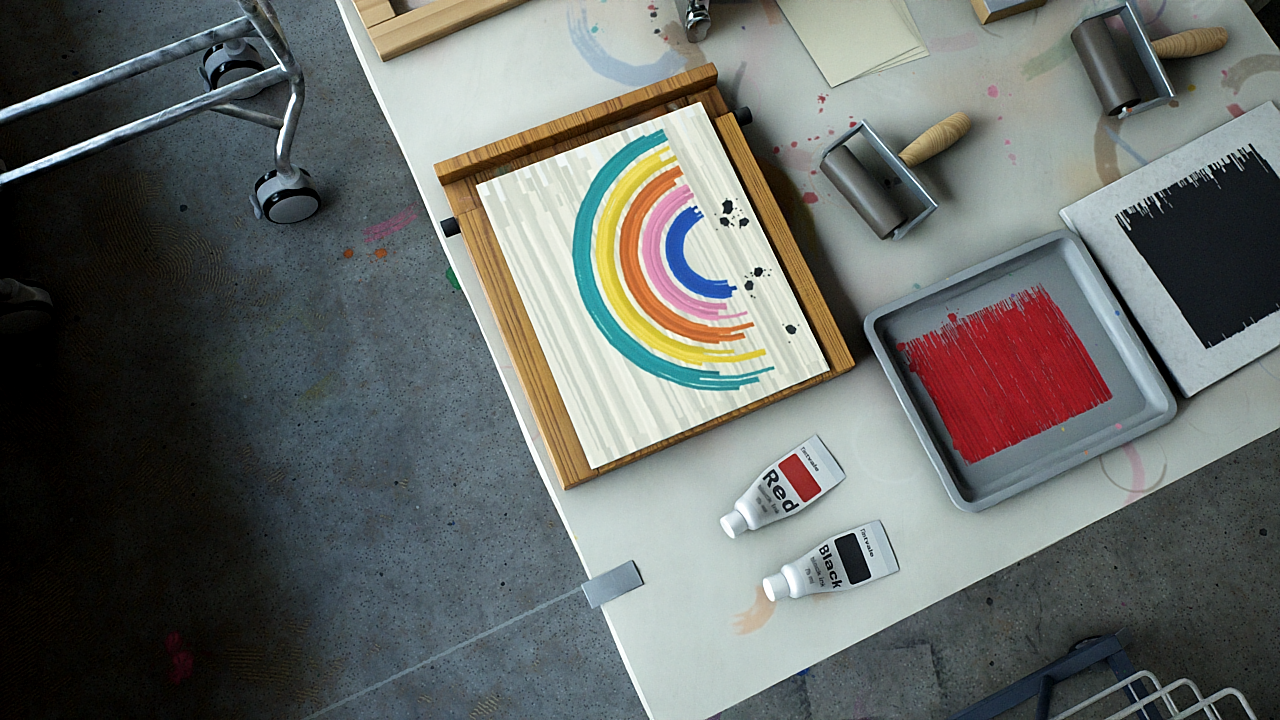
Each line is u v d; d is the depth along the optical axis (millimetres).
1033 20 909
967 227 852
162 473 1524
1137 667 1490
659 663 748
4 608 1464
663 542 772
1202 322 826
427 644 1468
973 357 816
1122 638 1438
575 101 873
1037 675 1365
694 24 838
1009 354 818
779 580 742
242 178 1660
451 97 871
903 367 812
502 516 1522
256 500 1517
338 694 1445
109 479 1519
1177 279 836
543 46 887
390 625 1474
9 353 1567
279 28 1435
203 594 1478
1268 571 1535
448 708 1445
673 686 744
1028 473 787
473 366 1585
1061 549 1534
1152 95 892
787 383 777
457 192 831
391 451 1544
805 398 807
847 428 801
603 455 757
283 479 1527
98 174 1654
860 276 837
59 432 1536
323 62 1723
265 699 1441
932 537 779
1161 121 885
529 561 1505
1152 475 798
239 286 1609
